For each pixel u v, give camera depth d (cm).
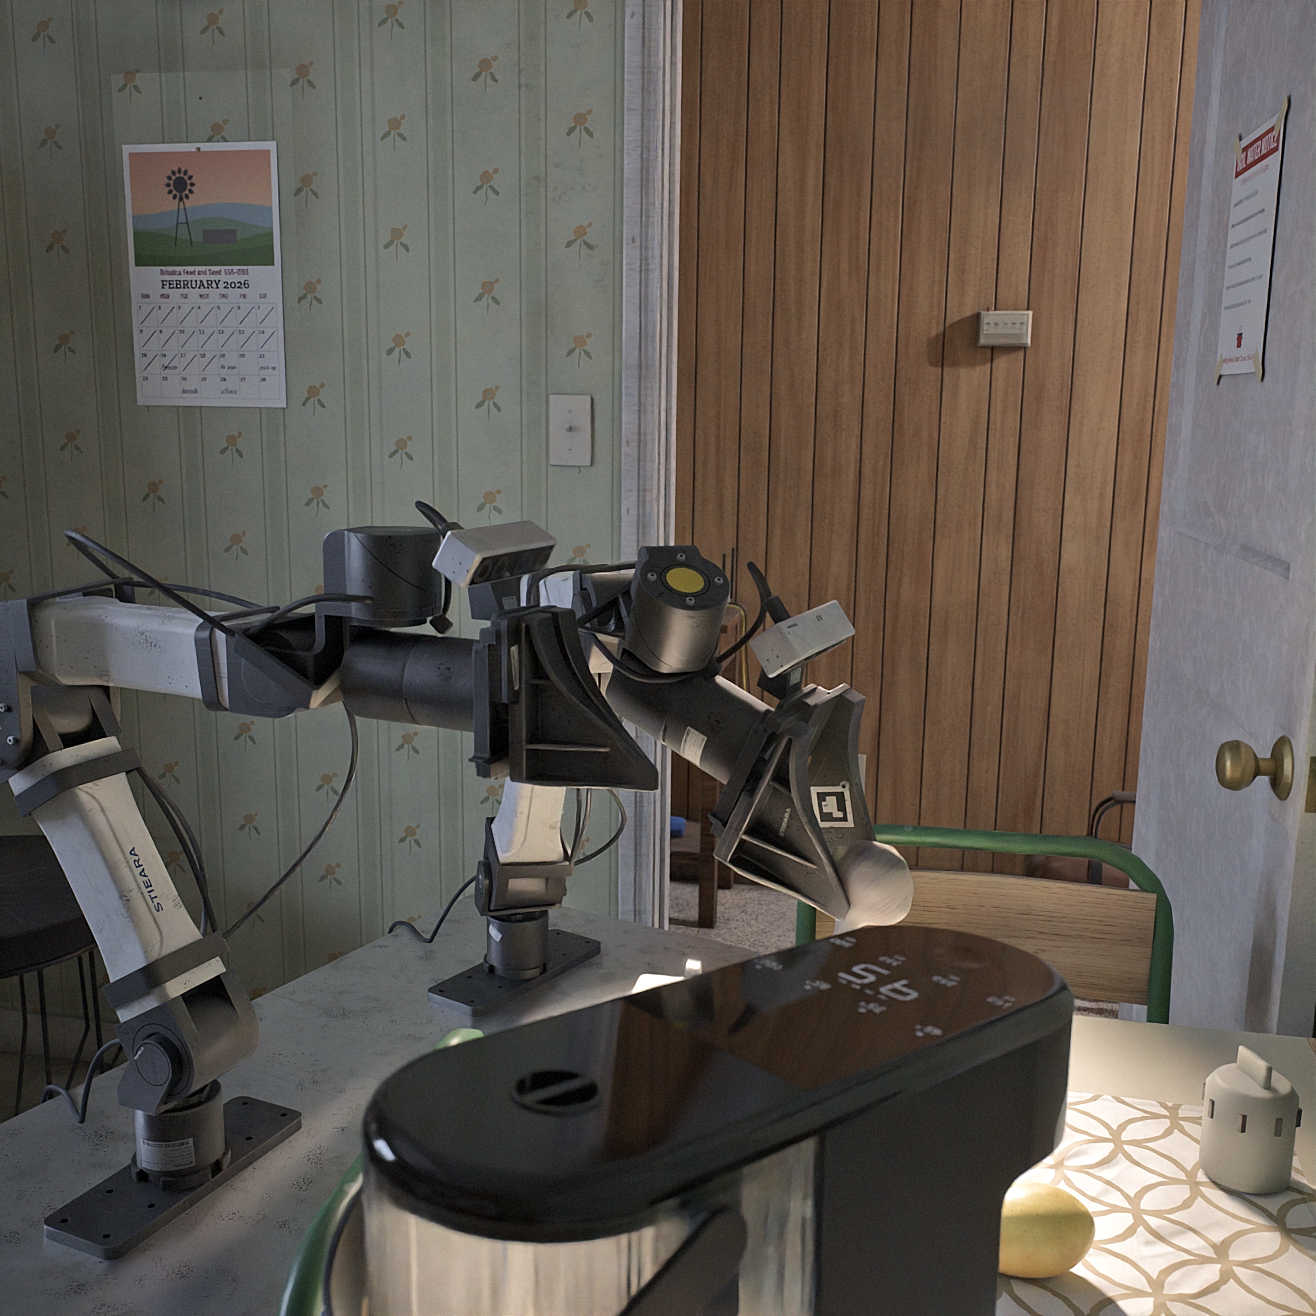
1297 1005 135.5
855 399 336.9
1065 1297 80.8
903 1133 44.8
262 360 231.1
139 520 241.3
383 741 239.8
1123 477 327.9
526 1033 45.0
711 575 84.0
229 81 223.6
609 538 225.1
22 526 246.1
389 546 81.6
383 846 243.6
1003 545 336.4
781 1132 40.4
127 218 231.2
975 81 318.3
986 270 325.5
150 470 239.1
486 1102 39.9
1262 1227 88.0
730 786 83.8
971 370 330.3
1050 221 320.7
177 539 240.5
